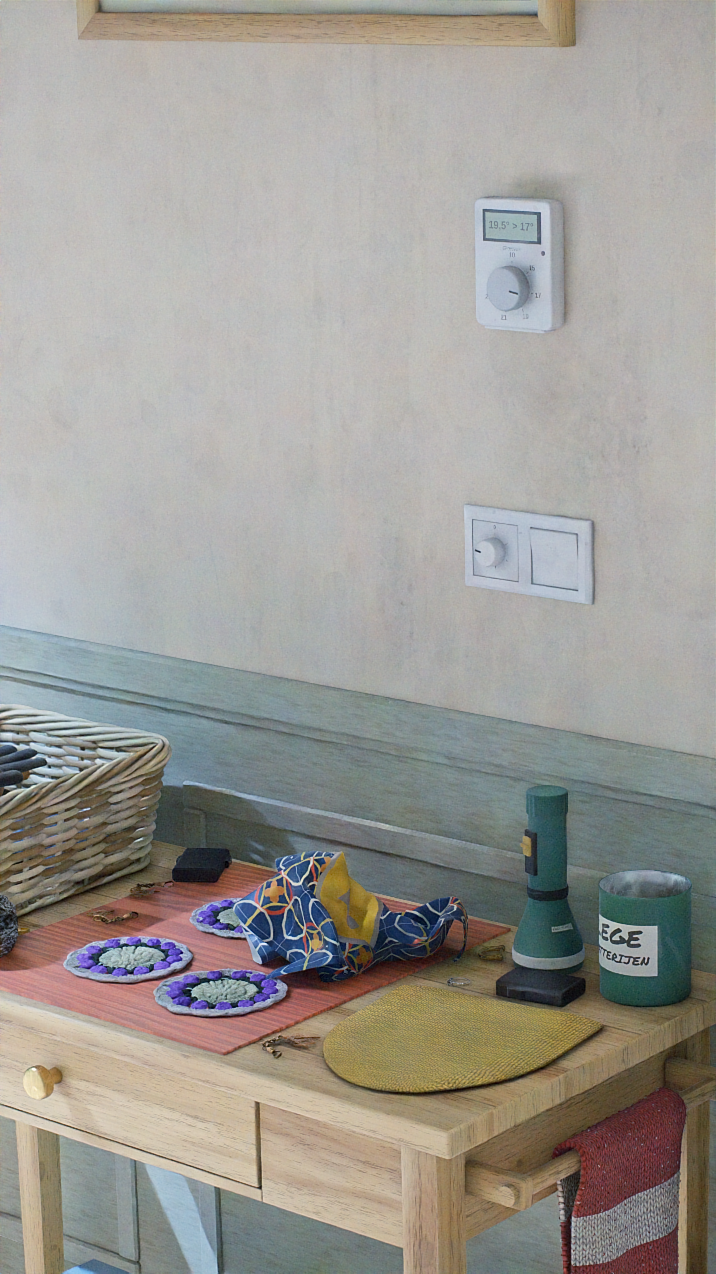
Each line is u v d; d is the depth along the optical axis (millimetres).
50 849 3148
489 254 2934
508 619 3035
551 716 3024
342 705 3178
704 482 2853
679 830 2951
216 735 3326
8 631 3487
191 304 3226
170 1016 2840
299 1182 2735
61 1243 3577
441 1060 2702
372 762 3188
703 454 2848
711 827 2926
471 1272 3240
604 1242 2718
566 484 2957
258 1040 2783
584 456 2936
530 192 2916
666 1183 2776
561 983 2862
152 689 3353
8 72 3332
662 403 2866
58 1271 3578
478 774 3099
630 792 2970
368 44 3007
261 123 3115
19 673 3498
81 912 3146
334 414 3128
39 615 3469
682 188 2806
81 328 3337
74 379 3359
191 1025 2816
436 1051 2723
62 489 3405
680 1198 2929
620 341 2883
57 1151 3549
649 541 2907
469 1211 2677
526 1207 2625
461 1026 2780
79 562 3411
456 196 2974
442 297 3009
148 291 3262
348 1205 2701
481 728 3064
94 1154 3589
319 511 3167
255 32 3065
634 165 2834
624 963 2836
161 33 3146
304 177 3092
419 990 2870
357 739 3185
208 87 3151
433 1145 2583
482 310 2953
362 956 2950
